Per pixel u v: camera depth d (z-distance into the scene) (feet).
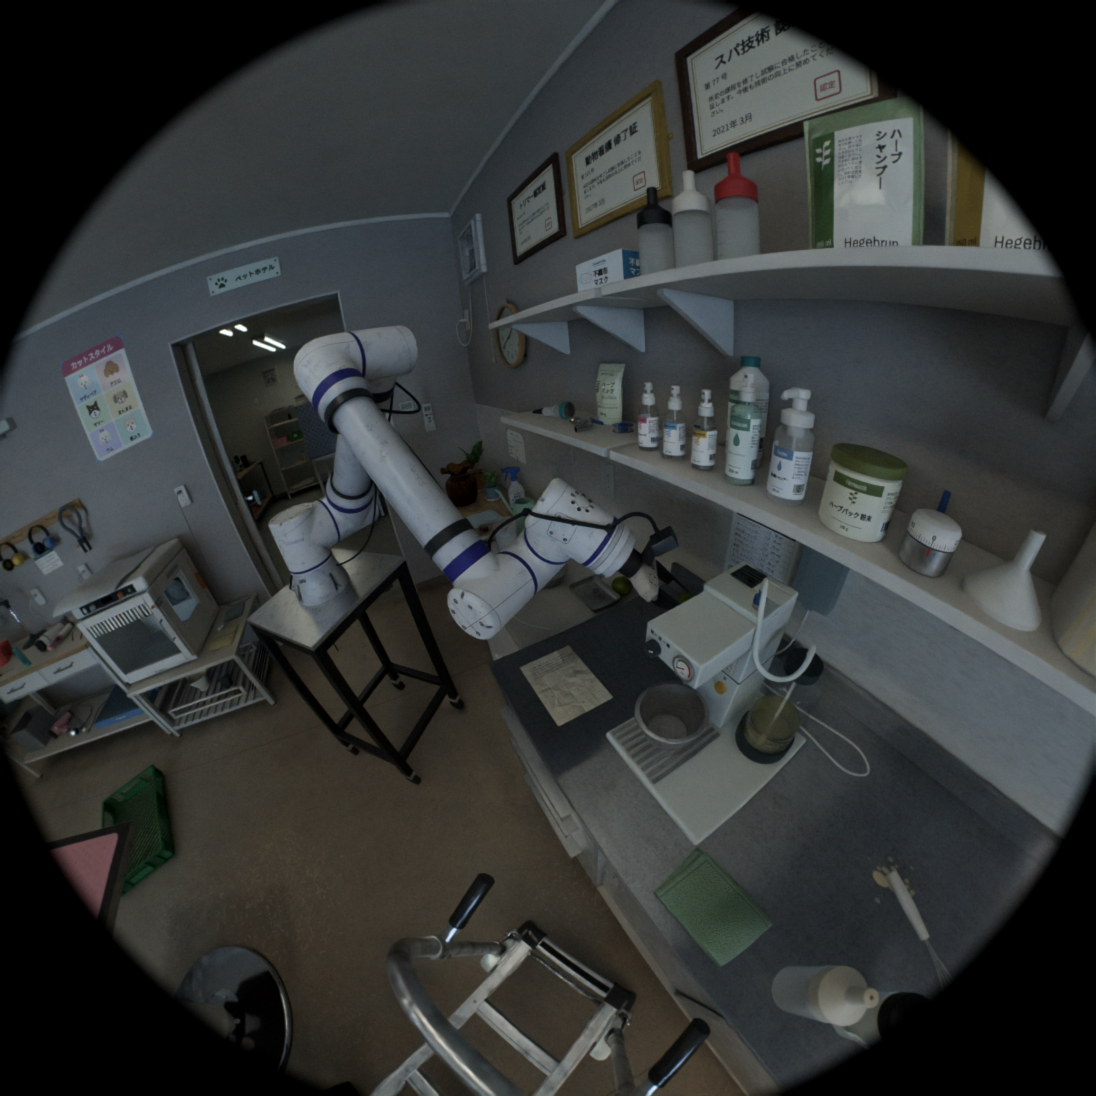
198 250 2.982
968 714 1.101
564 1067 1.168
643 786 1.700
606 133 1.718
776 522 1.364
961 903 0.680
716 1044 1.192
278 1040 1.268
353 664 6.327
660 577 2.190
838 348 1.331
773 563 2.211
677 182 1.576
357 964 2.182
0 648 2.455
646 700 1.896
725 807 1.446
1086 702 0.364
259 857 3.039
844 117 0.530
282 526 2.848
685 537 2.972
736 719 1.877
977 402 0.842
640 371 2.725
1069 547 0.622
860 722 1.712
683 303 1.583
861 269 0.698
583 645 2.682
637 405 2.924
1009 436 0.762
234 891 2.558
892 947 0.682
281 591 3.544
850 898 0.935
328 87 1.356
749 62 0.760
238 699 5.092
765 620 1.403
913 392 1.086
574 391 3.700
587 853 2.294
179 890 2.318
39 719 3.067
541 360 4.067
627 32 1.042
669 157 1.495
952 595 0.794
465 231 4.291
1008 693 0.903
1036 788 0.720
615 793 1.687
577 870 3.231
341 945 2.331
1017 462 0.759
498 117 2.345
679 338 2.236
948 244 0.538
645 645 1.522
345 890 2.904
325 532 3.211
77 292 2.051
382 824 3.724
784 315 1.507
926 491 1.179
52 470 2.945
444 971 2.244
